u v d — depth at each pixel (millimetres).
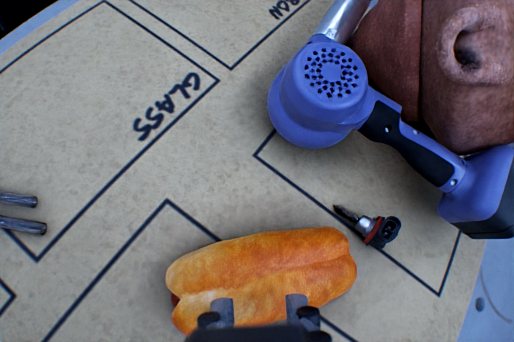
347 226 276
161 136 266
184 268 190
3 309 188
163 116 274
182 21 322
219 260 193
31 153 234
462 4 176
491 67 179
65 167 237
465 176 234
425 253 284
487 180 219
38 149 236
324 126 235
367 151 313
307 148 269
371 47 279
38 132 241
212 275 186
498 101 194
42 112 249
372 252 272
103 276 215
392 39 241
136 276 220
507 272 302
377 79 296
